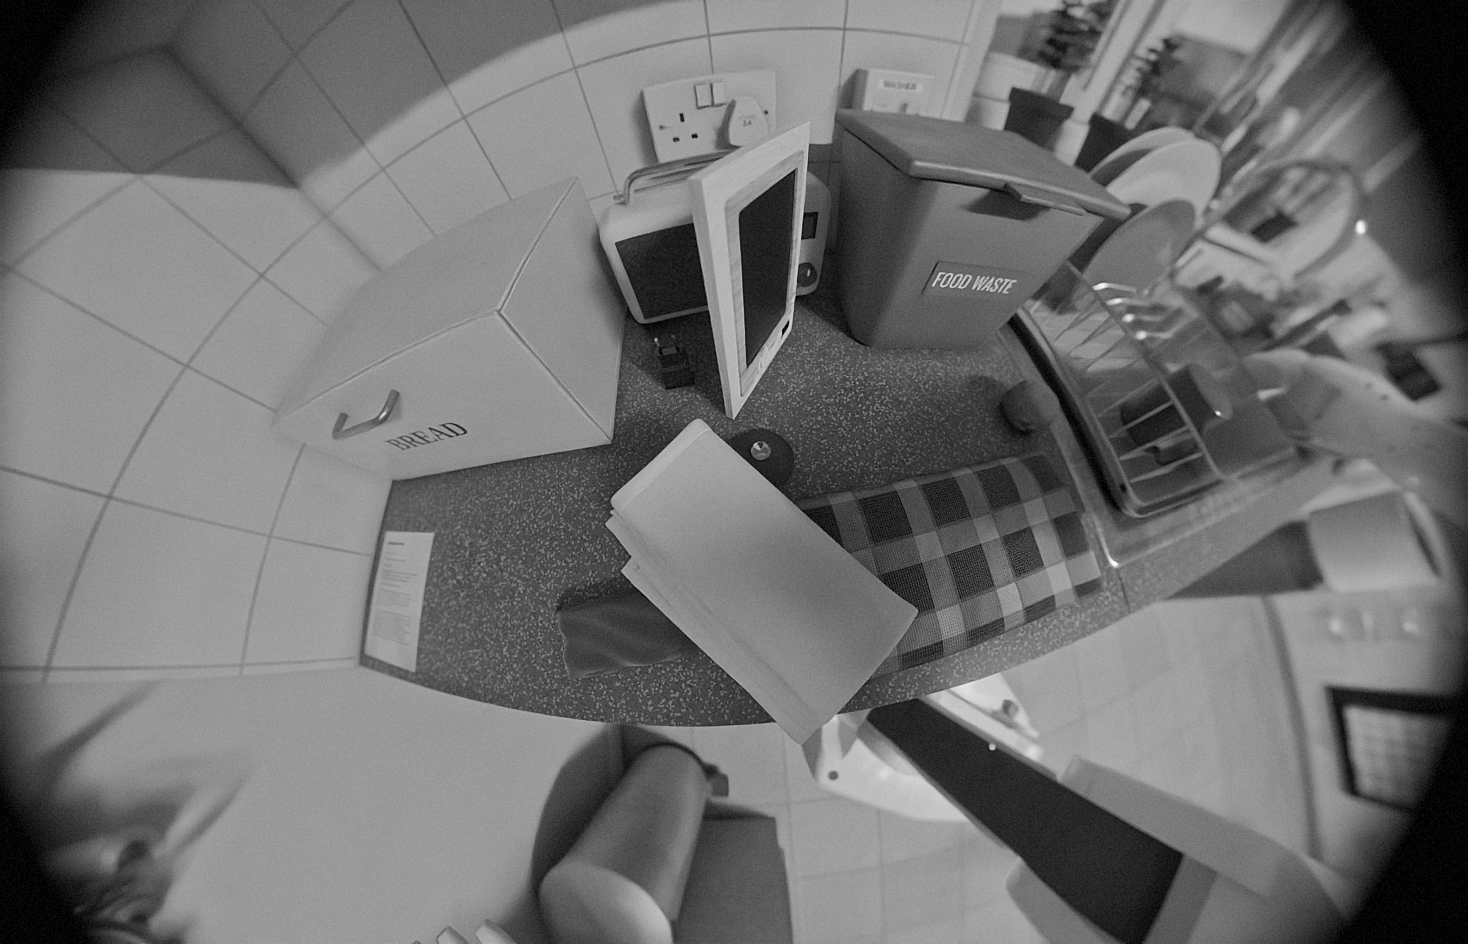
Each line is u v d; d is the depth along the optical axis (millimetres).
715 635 202
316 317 239
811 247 295
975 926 404
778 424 309
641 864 376
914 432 286
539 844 417
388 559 307
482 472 338
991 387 294
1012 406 259
